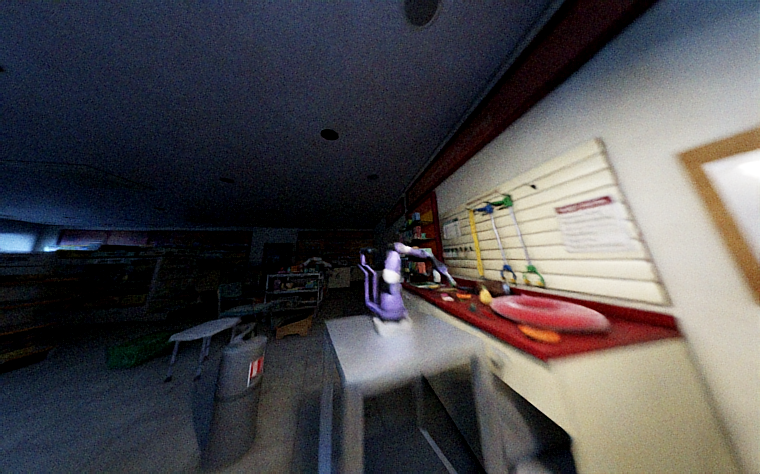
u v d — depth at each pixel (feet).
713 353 1.805
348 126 6.274
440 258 6.964
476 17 3.498
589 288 2.686
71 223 19.250
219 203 14.039
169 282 10.658
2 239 16.730
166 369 5.282
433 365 1.752
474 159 5.329
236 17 3.408
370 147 7.489
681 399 1.740
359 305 12.015
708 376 1.828
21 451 3.029
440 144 7.366
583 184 2.770
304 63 4.233
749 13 1.660
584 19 2.787
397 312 2.331
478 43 3.926
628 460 1.489
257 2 3.218
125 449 3.017
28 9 3.230
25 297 6.160
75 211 15.107
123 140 6.679
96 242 20.288
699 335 1.878
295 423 3.417
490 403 1.910
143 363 5.636
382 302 2.444
